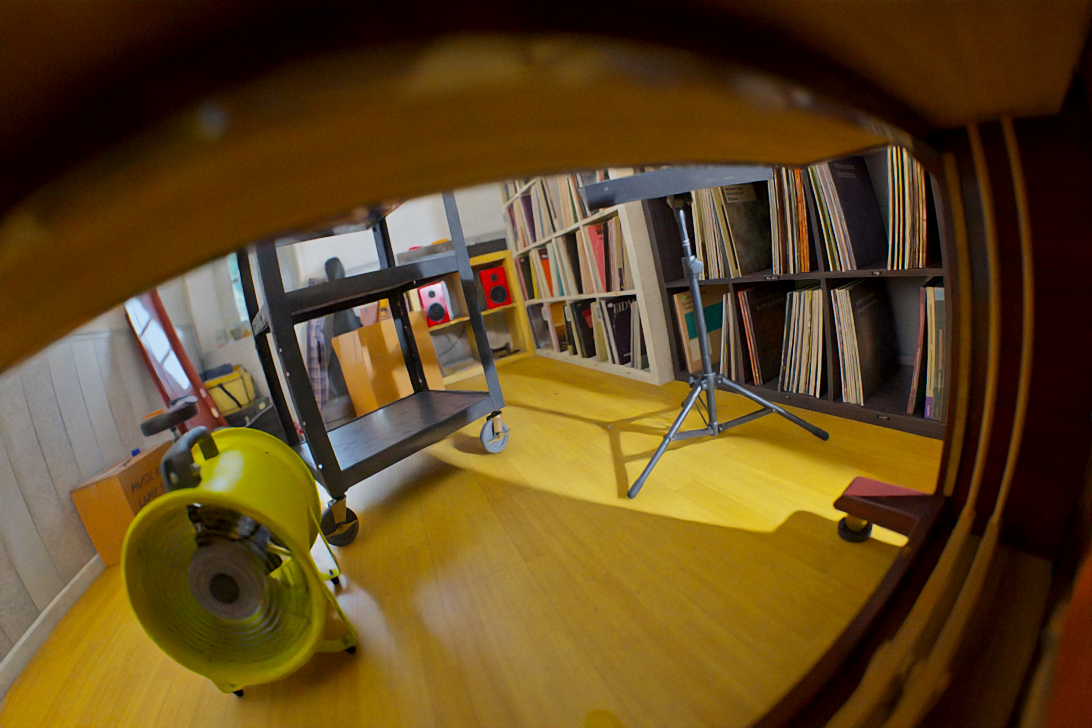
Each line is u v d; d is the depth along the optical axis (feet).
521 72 0.342
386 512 3.591
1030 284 0.654
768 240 4.032
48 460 2.103
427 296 8.638
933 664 0.588
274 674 1.373
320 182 0.671
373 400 6.776
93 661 1.125
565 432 4.619
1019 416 0.760
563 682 1.514
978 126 0.732
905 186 1.963
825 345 3.151
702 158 1.316
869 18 0.331
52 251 0.279
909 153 1.077
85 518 2.459
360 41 0.240
